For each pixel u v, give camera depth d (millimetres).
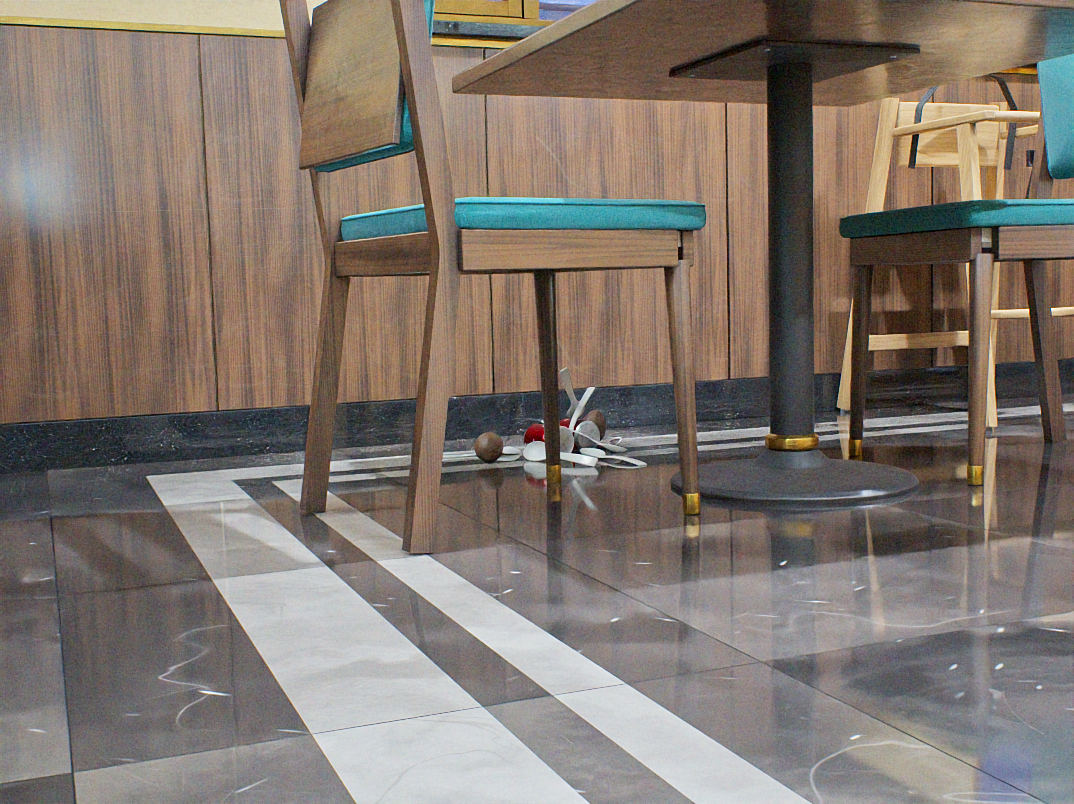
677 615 1318
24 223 2522
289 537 1797
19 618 1381
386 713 1037
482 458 2493
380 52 1678
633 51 1960
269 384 2735
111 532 1873
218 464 2593
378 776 903
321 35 1876
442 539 1752
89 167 2560
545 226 1706
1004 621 1261
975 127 2860
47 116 2522
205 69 2631
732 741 953
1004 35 1912
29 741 995
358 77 1739
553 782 884
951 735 953
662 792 861
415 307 2846
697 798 850
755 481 2038
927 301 3388
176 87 2612
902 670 1113
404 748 957
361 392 2814
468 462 2520
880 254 2319
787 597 1380
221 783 898
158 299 2632
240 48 2654
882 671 1112
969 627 1243
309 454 1981
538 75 2159
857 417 2451
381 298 2814
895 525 1763
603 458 2525
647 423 3093
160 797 876
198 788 890
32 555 1720
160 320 2637
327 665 1175
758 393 3207
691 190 3089
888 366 3357
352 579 1524
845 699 1041
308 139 1894
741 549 1633
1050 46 2016
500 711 1035
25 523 1968
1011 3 1695
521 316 2945
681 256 1856
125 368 2618
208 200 2655
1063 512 1825
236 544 1757
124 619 1364
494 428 2940
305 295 2749
